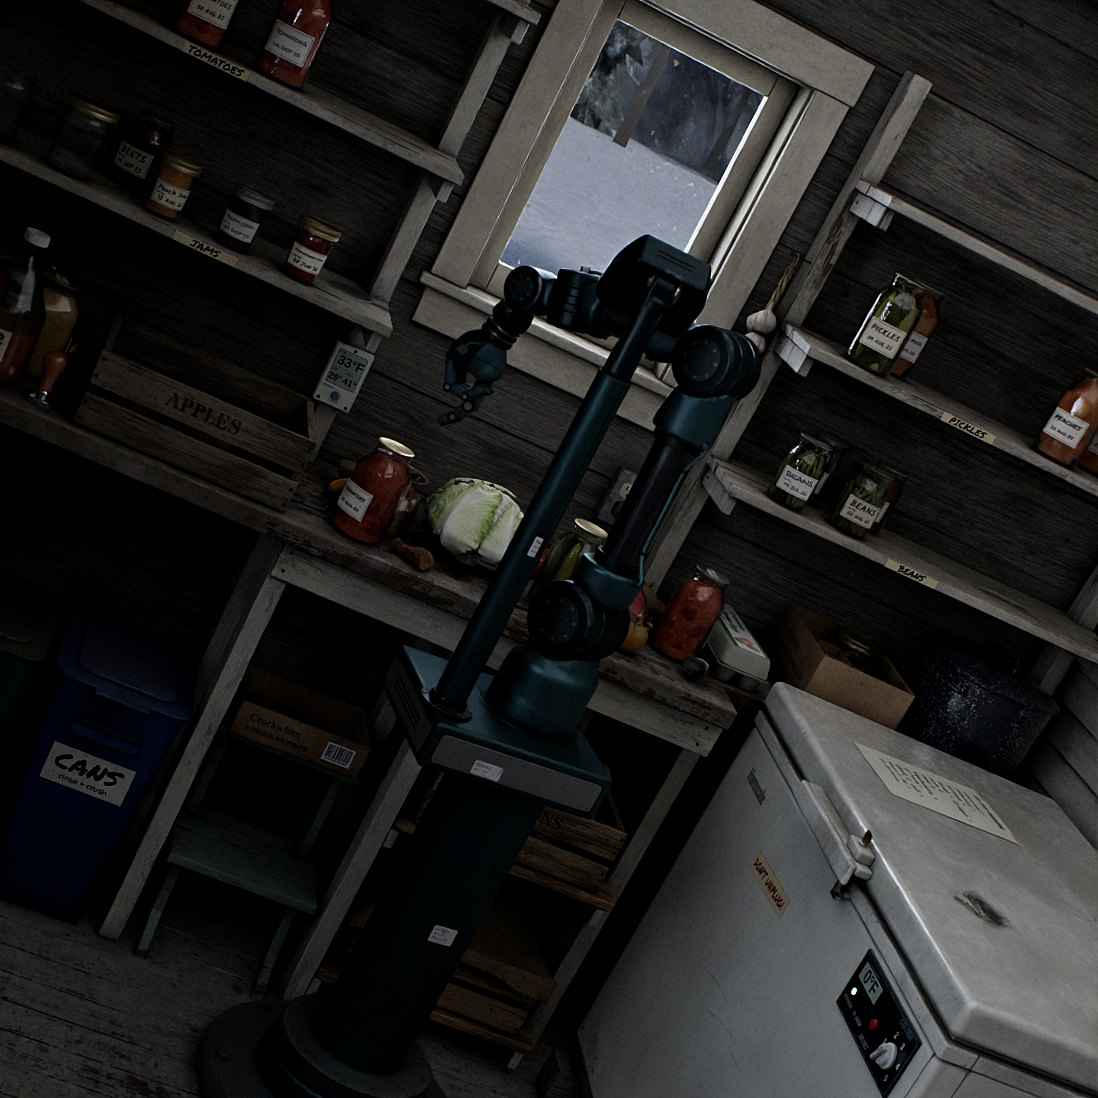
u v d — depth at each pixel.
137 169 3.305
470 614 3.326
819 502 3.749
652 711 3.461
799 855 3.187
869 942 2.863
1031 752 4.002
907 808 3.191
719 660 3.574
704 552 3.848
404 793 3.499
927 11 3.477
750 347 2.944
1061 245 3.671
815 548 3.868
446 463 3.724
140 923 3.663
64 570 3.735
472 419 3.694
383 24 3.398
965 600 3.614
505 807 3.108
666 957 3.529
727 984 3.251
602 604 3.034
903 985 2.721
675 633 3.538
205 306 3.562
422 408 3.677
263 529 3.230
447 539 3.398
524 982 3.683
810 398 3.743
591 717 3.835
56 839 3.469
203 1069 3.289
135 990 3.455
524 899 4.122
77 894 3.521
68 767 3.409
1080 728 3.876
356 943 3.284
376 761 3.840
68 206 3.467
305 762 3.615
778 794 3.353
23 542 3.705
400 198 3.518
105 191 3.211
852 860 2.926
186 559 3.750
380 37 3.406
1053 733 3.950
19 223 3.471
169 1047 3.343
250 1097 3.236
